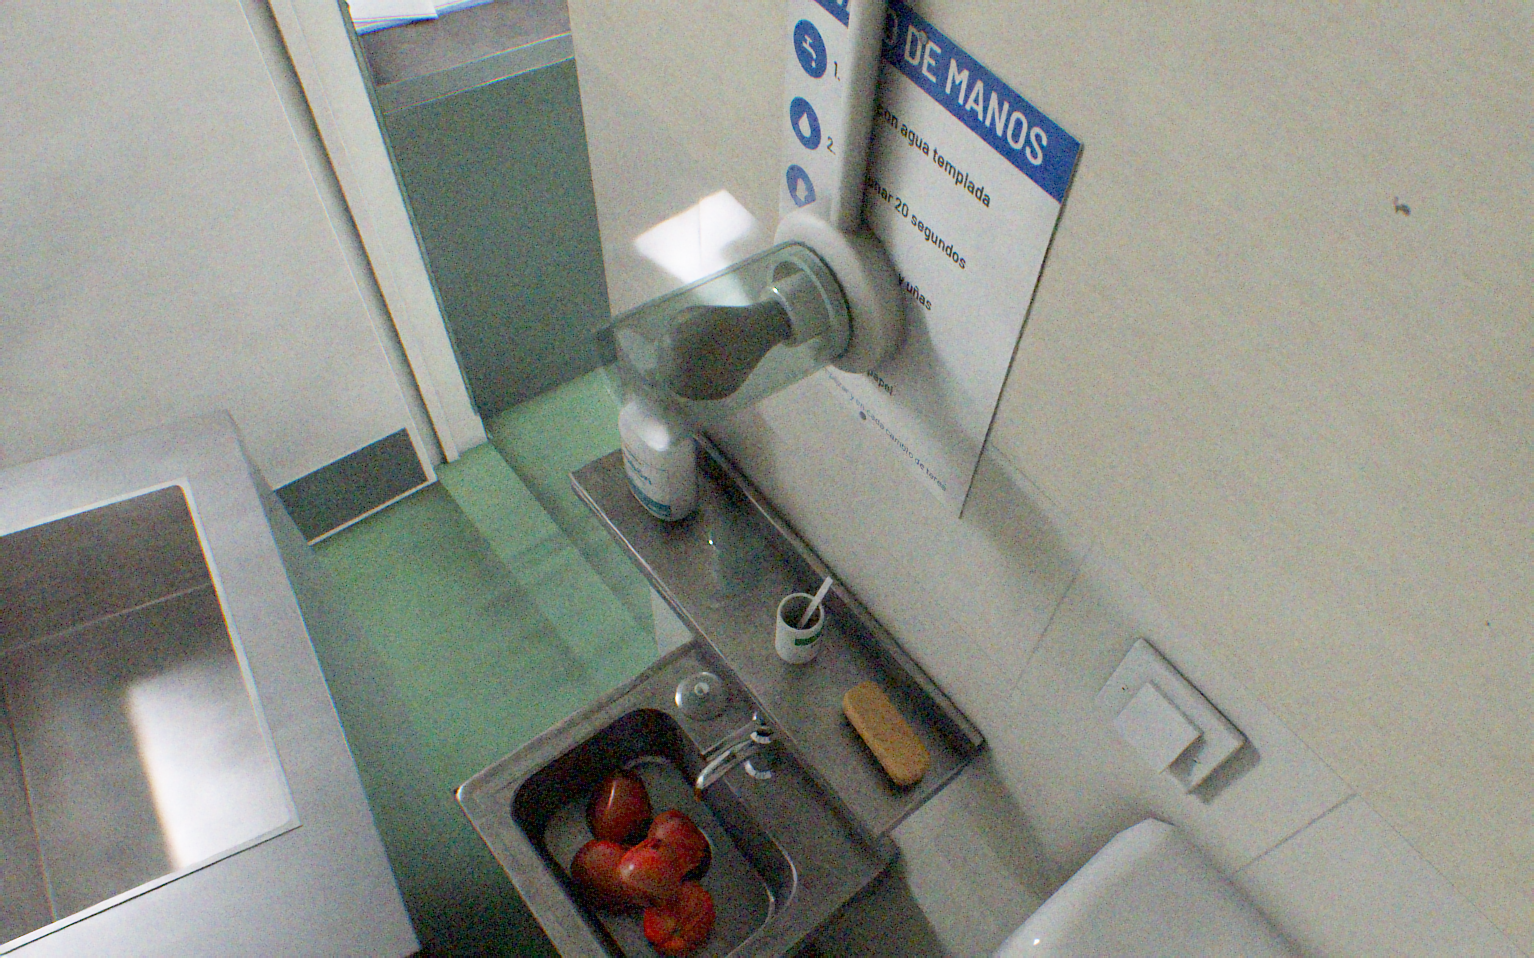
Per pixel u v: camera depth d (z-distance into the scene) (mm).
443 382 2270
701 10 620
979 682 814
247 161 1603
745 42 604
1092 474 570
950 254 561
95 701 1347
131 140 1470
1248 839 643
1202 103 400
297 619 1230
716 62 637
